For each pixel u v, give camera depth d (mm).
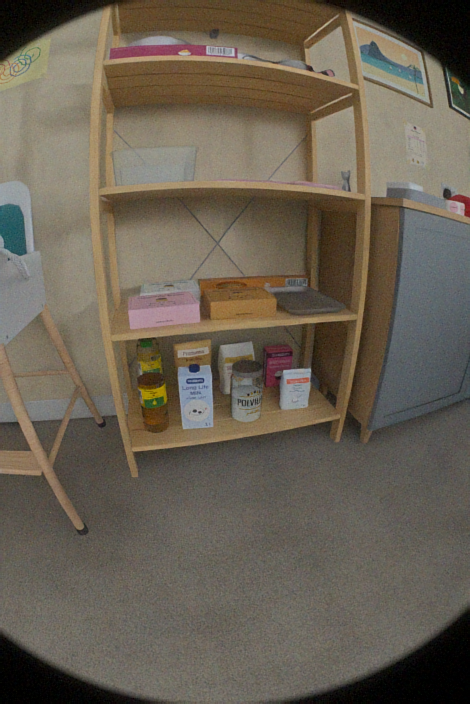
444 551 554
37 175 817
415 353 854
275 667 372
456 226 712
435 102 937
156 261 1032
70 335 1059
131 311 746
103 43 435
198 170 940
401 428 1075
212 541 703
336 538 681
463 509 662
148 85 637
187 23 628
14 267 639
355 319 865
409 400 930
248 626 476
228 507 810
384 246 769
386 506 751
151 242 1004
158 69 541
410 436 1024
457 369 950
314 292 1024
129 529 726
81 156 832
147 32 667
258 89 702
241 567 627
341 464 940
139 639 433
